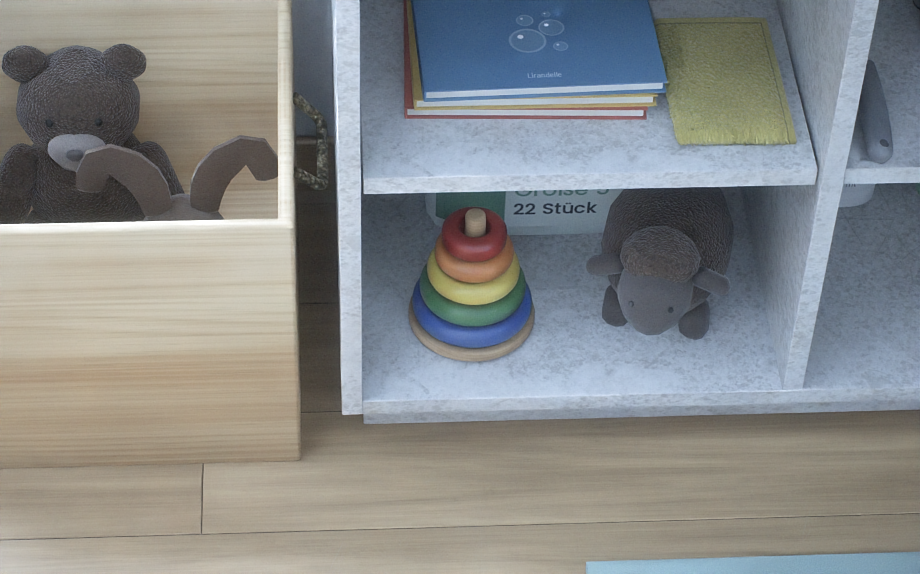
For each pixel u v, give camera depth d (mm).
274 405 2042
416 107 1908
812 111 1916
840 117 1837
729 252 2078
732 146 1907
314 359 2187
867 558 2025
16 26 2163
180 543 2029
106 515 2048
